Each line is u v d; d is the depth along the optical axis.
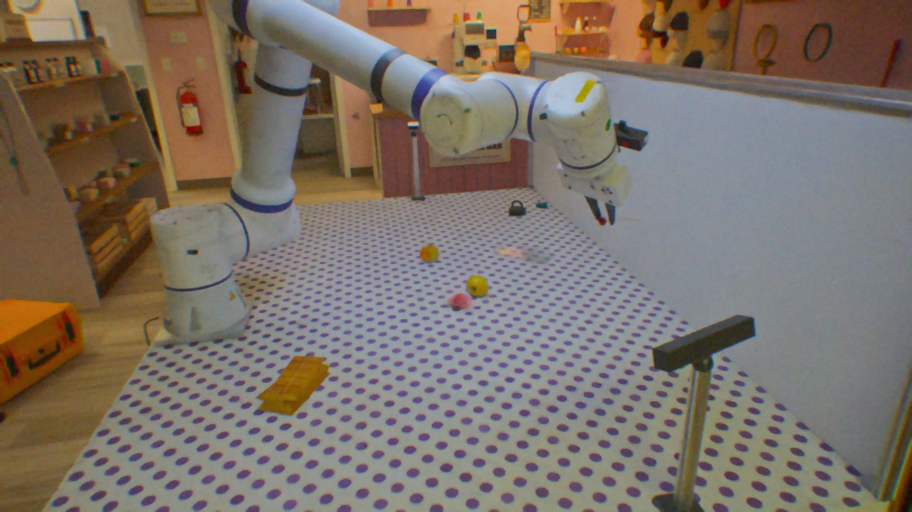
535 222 2.145
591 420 1.065
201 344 1.374
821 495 0.883
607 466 0.954
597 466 0.954
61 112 3.607
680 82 1.330
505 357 1.277
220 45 5.278
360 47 0.908
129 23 8.152
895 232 0.822
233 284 1.448
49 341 2.563
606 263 1.758
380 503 0.895
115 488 0.944
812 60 3.426
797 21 3.508
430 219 2.219
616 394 1.137
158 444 1.042
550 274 1.694
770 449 0.980
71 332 2.663
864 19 3.066
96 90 4.149
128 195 4.529
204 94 5.397
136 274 3.677
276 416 1.106
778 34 3.669
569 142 0.878
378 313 1.495
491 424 1.063
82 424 2.261
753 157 1.104
